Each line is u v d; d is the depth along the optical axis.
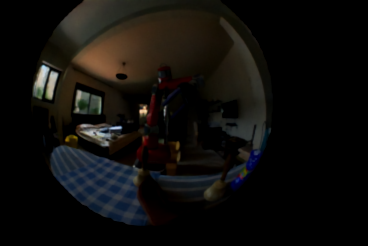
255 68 0.256
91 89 3.051
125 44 1.582
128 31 1.218
